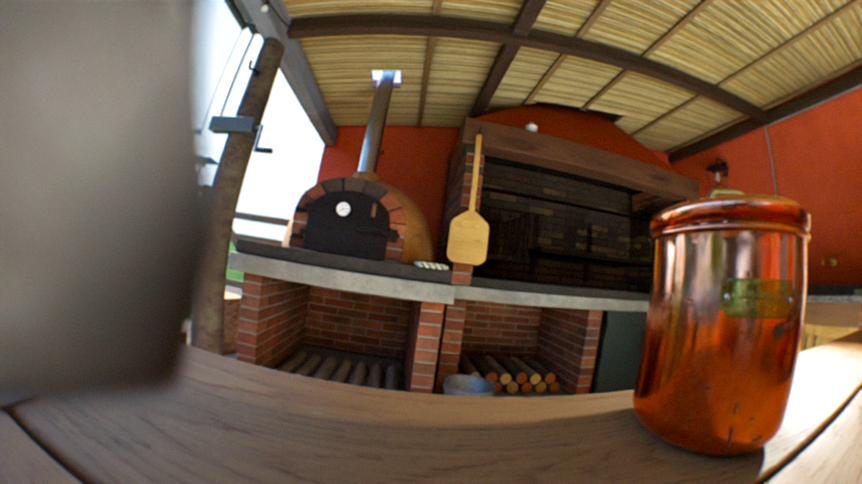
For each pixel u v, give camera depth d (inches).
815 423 3.40
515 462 5.12
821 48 29.98
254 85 46.50
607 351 72.63
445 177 109.59
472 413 7.50
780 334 3.67
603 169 76.86
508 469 4.87
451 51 67.55
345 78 77.73
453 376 65.33
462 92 87.35
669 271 6.22
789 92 52.35
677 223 6.08
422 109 96.15
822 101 41.96
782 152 61.69
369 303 97.60
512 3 50.75
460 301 71.39
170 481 2.60
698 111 80.95
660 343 6.03
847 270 35.74
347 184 61.65
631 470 4.38
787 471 2.42
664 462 4.40
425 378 59.46
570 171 81.22
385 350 96.15
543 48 56.96
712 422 4.11
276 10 43.69
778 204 3.98
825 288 42.57
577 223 107.74
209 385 6.00
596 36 56.87
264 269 53.52
